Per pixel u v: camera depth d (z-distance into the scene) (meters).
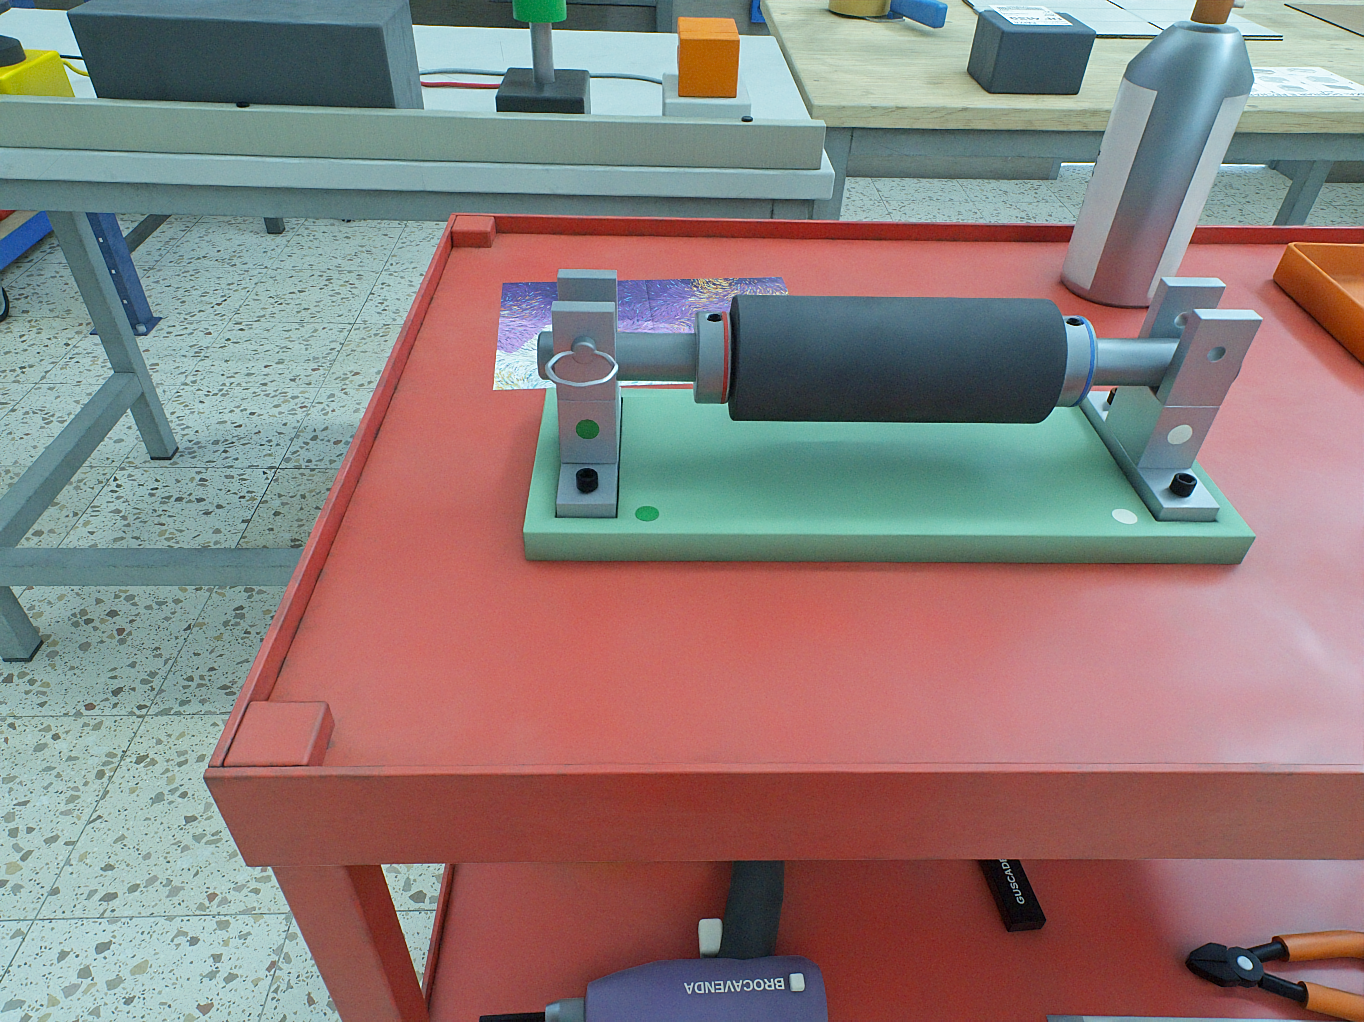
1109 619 0.361
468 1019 0.558
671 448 0.414
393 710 0.316
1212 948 0.595
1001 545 0.378
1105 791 0.298
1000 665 0.340
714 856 0.317
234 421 1.931
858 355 0.358
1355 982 0.594
